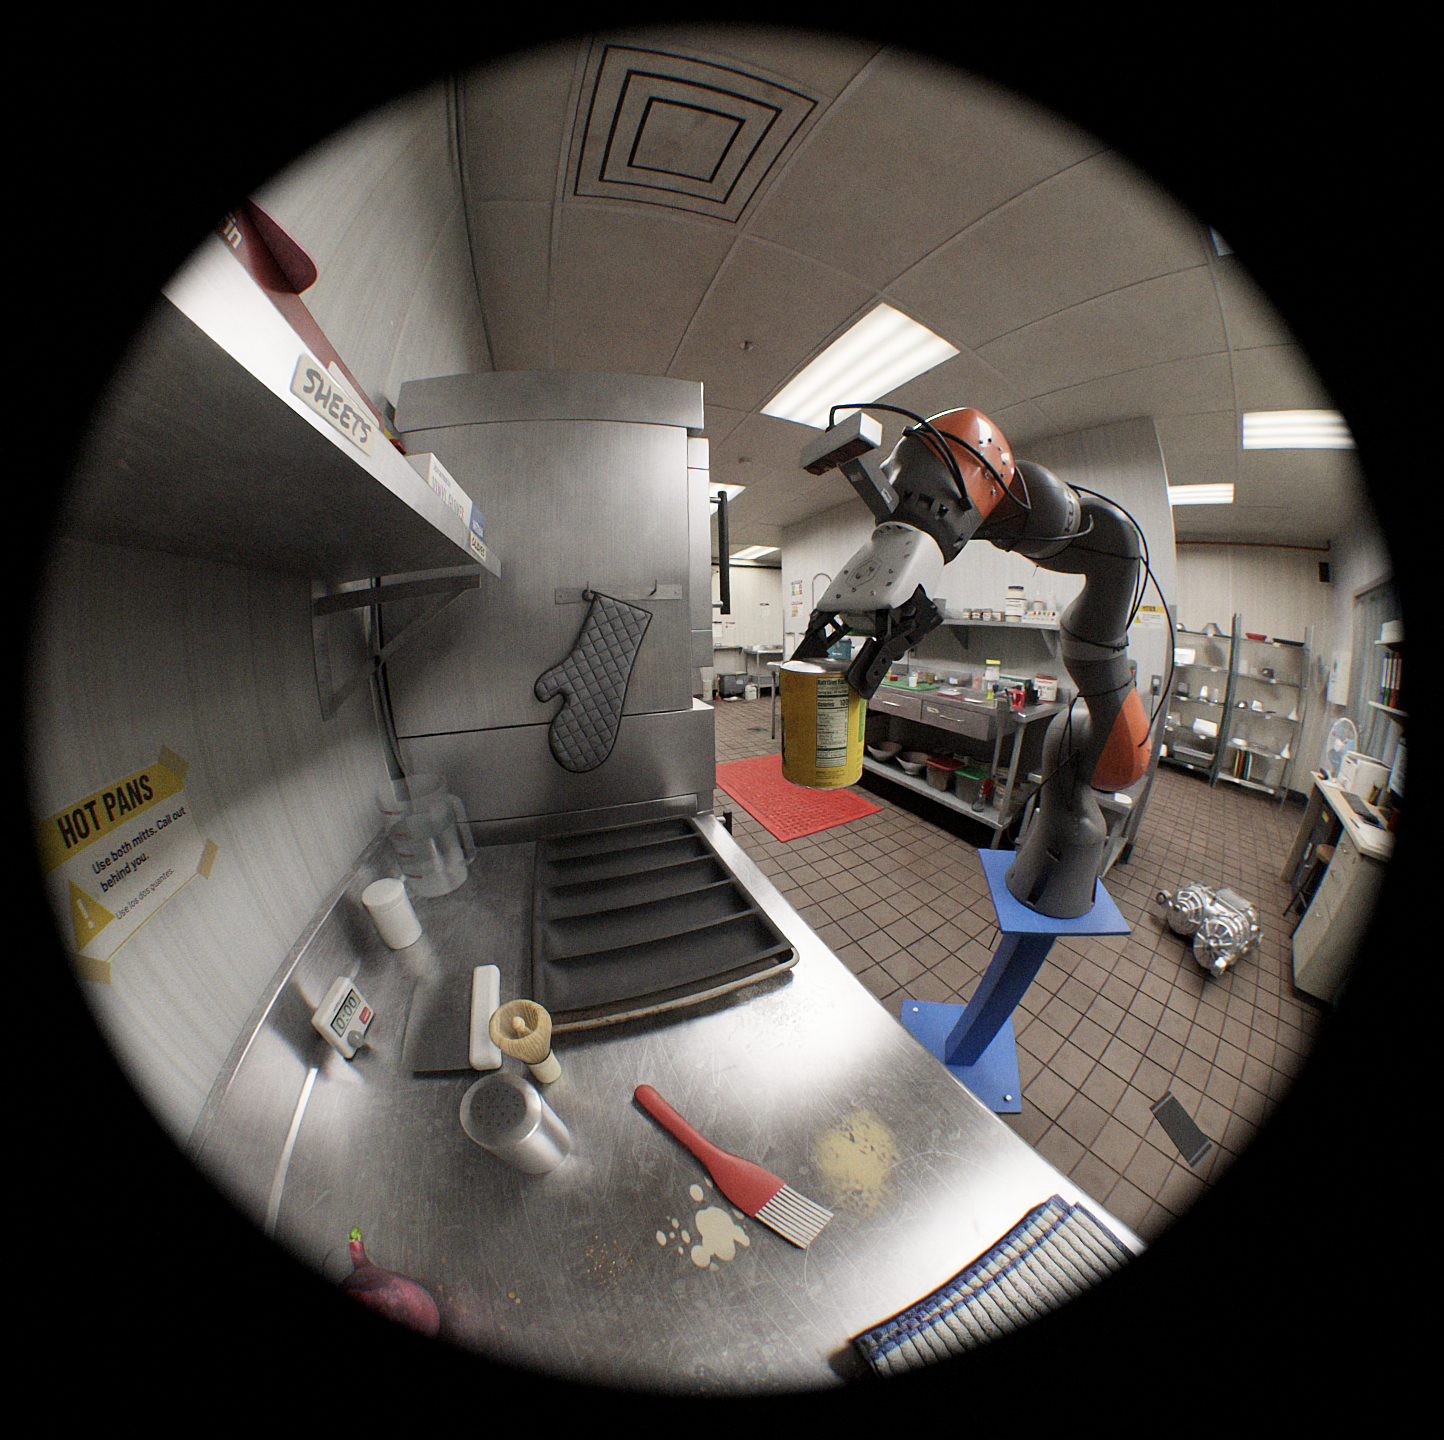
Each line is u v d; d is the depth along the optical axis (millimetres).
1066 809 562
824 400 1759
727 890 558
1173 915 806
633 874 585
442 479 308
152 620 100
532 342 1118
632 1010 351
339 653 468
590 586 710
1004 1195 85
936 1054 799
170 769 123
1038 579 1940
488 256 575
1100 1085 430
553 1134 168
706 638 851
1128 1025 564
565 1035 308
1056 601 1844
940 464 283
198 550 137
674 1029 329
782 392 1711
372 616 438
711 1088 257
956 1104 192
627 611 708
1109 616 417
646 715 805
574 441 636
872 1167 155
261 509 146
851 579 327
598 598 687
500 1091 174
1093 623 443
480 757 694
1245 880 737
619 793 816
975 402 1461
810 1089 247
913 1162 149
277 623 302
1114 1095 367
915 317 942
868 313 985
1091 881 511
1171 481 1295
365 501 214
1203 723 1944
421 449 524
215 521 120
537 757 738
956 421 277
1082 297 465
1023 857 653
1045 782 581
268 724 285
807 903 1710
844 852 2138
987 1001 676
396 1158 111
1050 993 871
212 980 101
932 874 1807
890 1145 172
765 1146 192
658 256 743
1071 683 1820
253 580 245
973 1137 153
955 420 278
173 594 122
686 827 761
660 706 813
